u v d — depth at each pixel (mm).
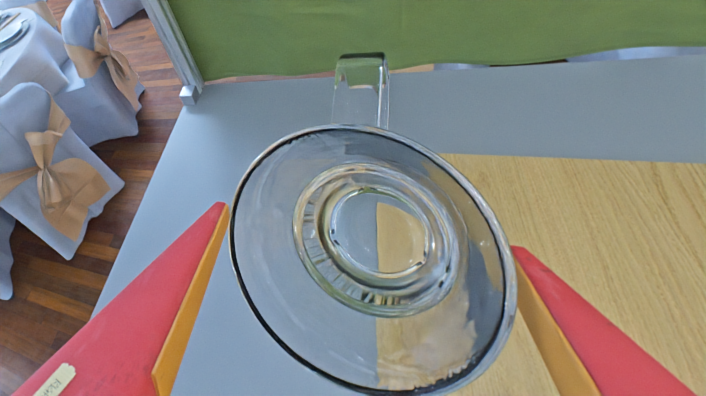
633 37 418
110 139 2171
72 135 1588
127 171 1913
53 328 1444
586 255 315
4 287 1595
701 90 368
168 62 2527
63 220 1524
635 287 290
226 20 605
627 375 69
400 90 518
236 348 375
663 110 370
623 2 395
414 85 514
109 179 1757
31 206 1484
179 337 93
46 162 1422
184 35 653
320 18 539
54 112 1450
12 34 1972
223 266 442
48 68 1818
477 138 426
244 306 400
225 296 416
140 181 1822
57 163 1512
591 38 429
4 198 1392
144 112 2225
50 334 1431
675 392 66
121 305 98
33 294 1600
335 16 530
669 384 67
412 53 523
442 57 515
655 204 320
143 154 1956
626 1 394
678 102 369
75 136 1605
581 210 338
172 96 2223
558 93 424
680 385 67
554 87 431
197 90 689
